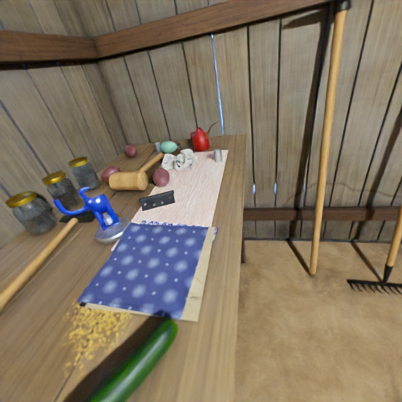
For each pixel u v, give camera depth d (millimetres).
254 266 1398
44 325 382
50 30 840
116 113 1217
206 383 274
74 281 453
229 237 482
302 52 893
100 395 252
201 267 422
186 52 976
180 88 1069
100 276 446
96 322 368
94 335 349
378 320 1031
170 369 293
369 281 1170
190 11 860
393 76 881
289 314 1116
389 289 1140
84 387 294
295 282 1256
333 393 854
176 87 1070
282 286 1250
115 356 318
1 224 656
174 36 916
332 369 912
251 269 1382
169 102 1119
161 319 352
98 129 1072
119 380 262
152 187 750
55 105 844
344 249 1387
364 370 895
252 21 844
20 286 454
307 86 956
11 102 695
